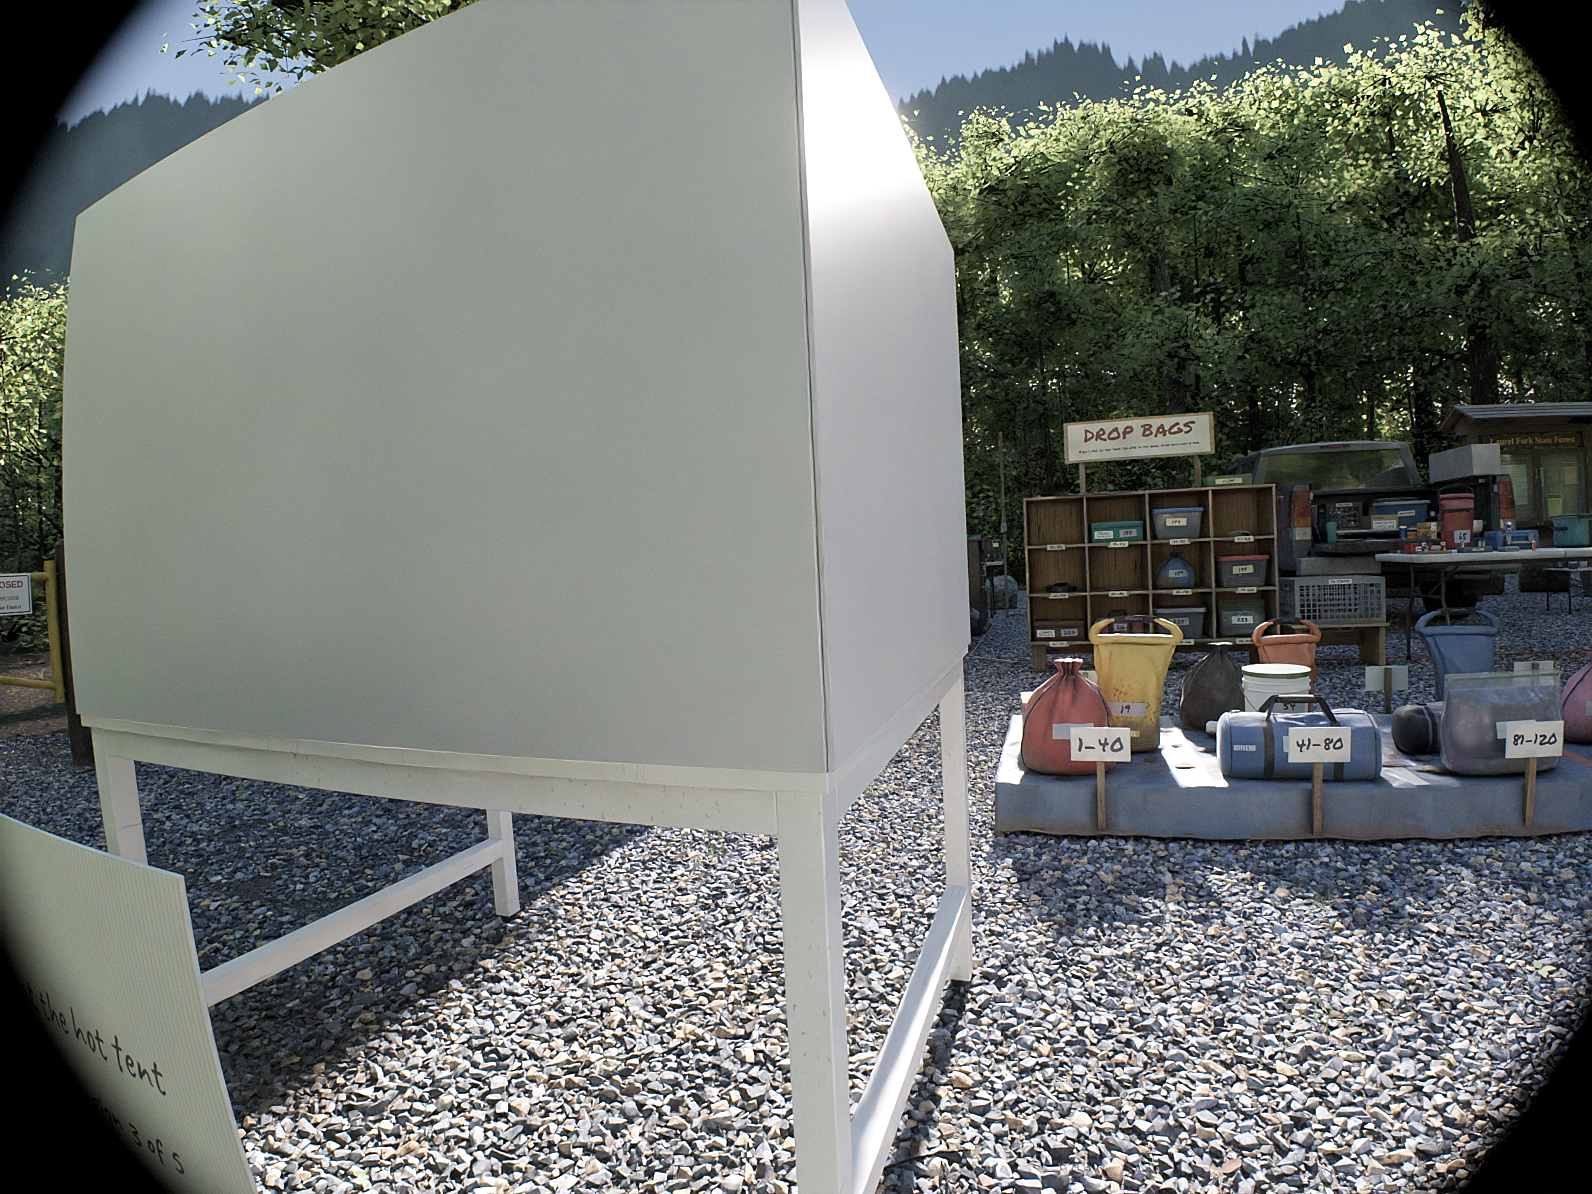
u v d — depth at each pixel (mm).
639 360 683
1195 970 1497
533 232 715
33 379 9841
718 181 651
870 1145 814
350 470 803
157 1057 389
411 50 762
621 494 694
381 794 830
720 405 659
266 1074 1208
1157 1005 1381
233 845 2395
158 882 372
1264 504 5103
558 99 701
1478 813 1973
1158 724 2626
